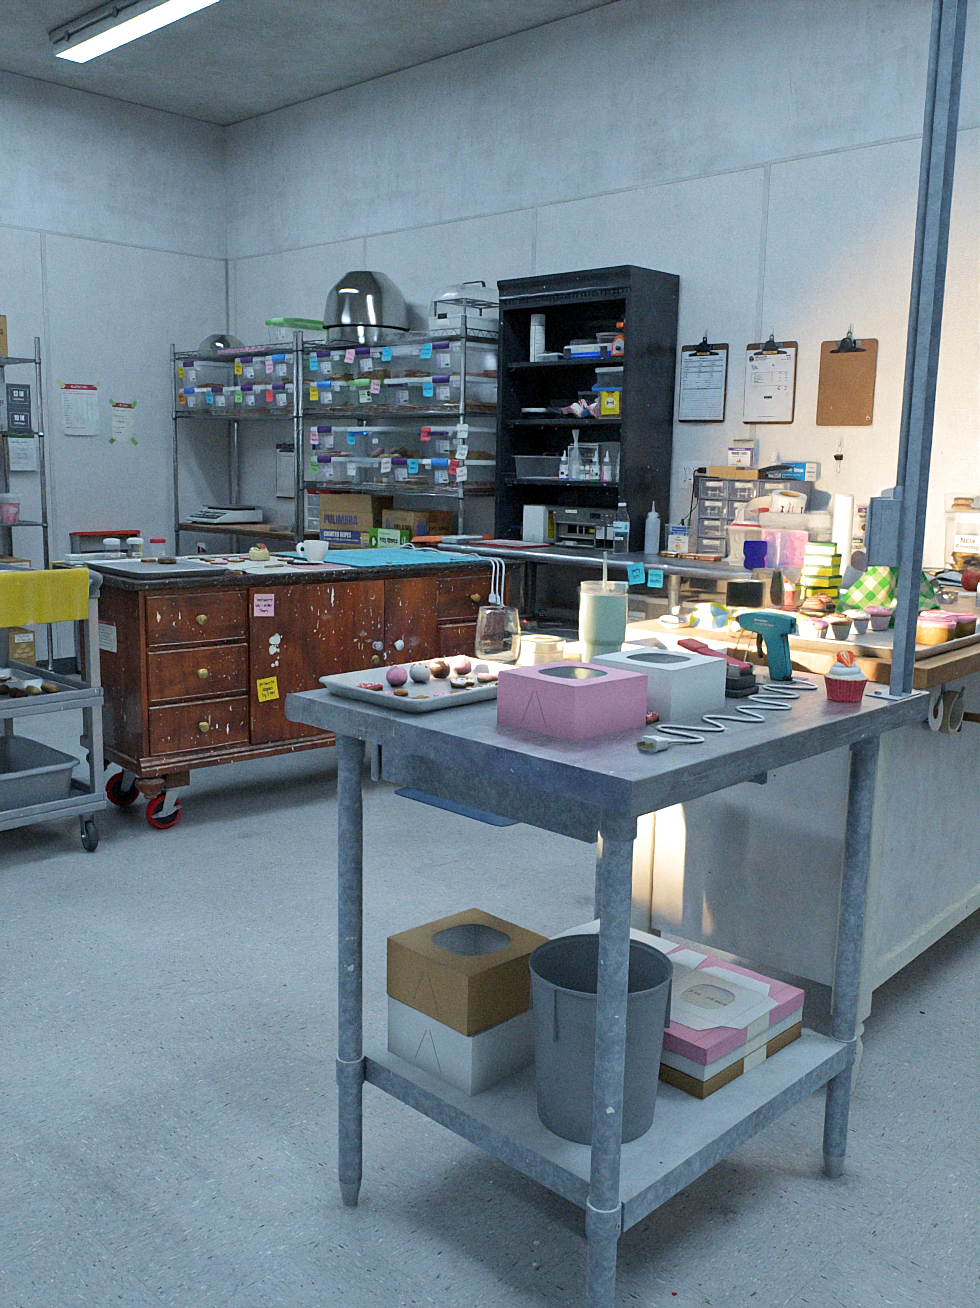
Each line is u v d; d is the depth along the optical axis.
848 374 4.393
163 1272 1.841
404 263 6.025
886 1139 2.247
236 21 5.272
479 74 5.533
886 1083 2.451
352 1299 1.791
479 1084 1.876
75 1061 2.471
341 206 6.321
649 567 4.367
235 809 4.243
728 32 4.604
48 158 6.257
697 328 4.844
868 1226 1.988
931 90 1.800
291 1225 1.960
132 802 4.301
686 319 4.877
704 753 1.534
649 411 4.825
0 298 6.171
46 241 6.306
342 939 1.929
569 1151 1.723
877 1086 2.438
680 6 4.741
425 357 5.330
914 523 1.878
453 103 5.669
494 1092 1.880
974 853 2.860
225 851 3.793
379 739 1.721
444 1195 2.048
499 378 5.180
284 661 4.097
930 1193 2.082
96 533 6.627
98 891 3.426
